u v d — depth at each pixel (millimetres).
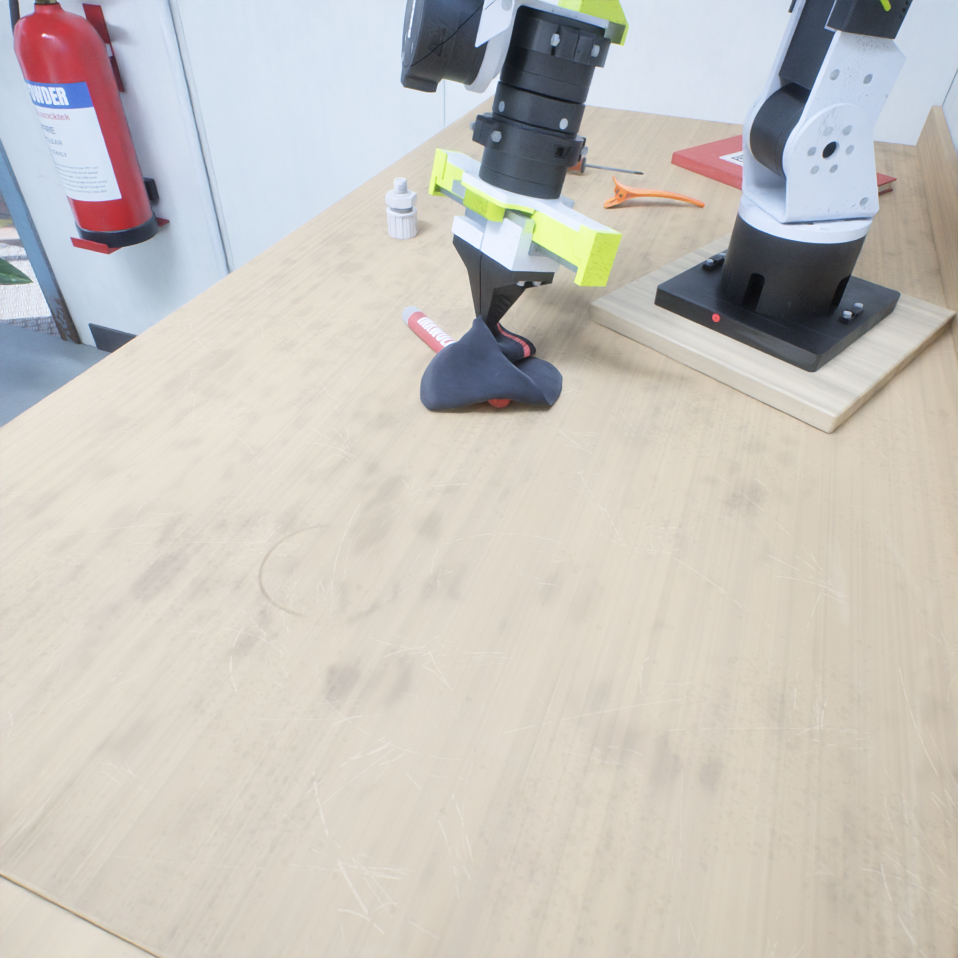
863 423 509
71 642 358
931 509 444
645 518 432
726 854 290
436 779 310
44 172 1609
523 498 443
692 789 309
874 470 471
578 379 543
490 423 499
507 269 475
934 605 388
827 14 455
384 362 554
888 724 335
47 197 1652
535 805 302
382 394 522
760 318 554
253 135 1357
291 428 490
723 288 584
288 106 1295
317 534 416
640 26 1022
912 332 573
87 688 339
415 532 419
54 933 265
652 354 572
